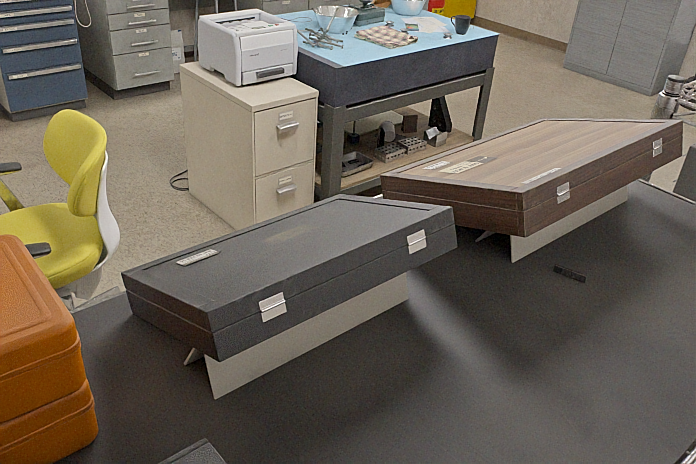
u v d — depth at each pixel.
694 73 5.720
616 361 0.588
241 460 0.472
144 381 0.531
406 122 4.034
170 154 4.091
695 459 0.505
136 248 3.194
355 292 0.546
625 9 5.554
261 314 0.488
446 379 0.555
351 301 0.597
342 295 0.537
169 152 4.114
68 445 0.458
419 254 0.589
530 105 5.256
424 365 0.568
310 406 0.520
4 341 0.394
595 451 0.500
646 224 0.805
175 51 5.272
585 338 0.613
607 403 0.543
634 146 0.746
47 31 4.189
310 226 0.634
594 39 5.848
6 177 3.709
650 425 0.526
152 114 4.609
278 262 0.543
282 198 3.266
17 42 4.101
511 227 0.644
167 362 0.551
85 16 4.698
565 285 0.683
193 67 3.269
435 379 0.554
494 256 0.722
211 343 0.470
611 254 0.741
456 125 4.797
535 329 0.619
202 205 3.584
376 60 3.157
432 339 0.597
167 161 4.007
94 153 2.009
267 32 3.027
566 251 0.740
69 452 0.462
